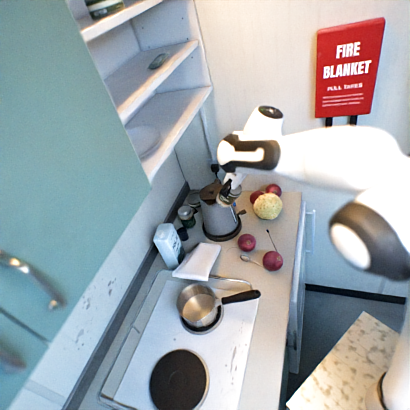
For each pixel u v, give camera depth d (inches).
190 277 39.26
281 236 46.85
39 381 30.63
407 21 32.04
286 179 52.62
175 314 40.79
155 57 37.98
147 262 48.02
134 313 43.17
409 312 16.76
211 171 56.66
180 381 33.75
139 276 46.03
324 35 34.10
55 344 32.31
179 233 50.37
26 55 15.82
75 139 19.21
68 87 18.50
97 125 21.02
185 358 35.48
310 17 34.61
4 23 14.68
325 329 67.09
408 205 13.76
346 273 65.82
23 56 15.67
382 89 37.50
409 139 40.80
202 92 42.48
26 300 16.48
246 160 24.19
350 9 32.90
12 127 15.29
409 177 14.87
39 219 17.01
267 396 31.21
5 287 15.33
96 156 21.07
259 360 34.05
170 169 55.11
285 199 52.93
